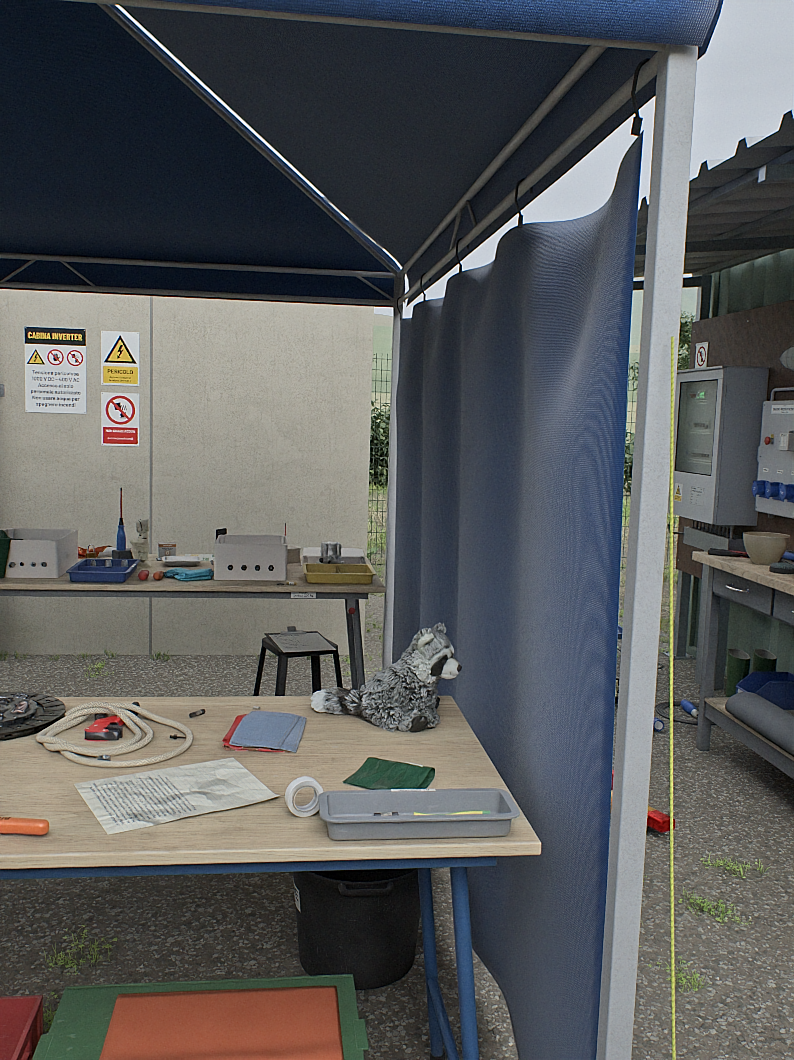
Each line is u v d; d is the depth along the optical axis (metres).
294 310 5.392
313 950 2.379
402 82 2.174
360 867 1.412
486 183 2.533
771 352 4.758
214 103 3.246
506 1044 2.172
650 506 1.290
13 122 3.295
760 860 3.142
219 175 3.580
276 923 2.655
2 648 5.417
